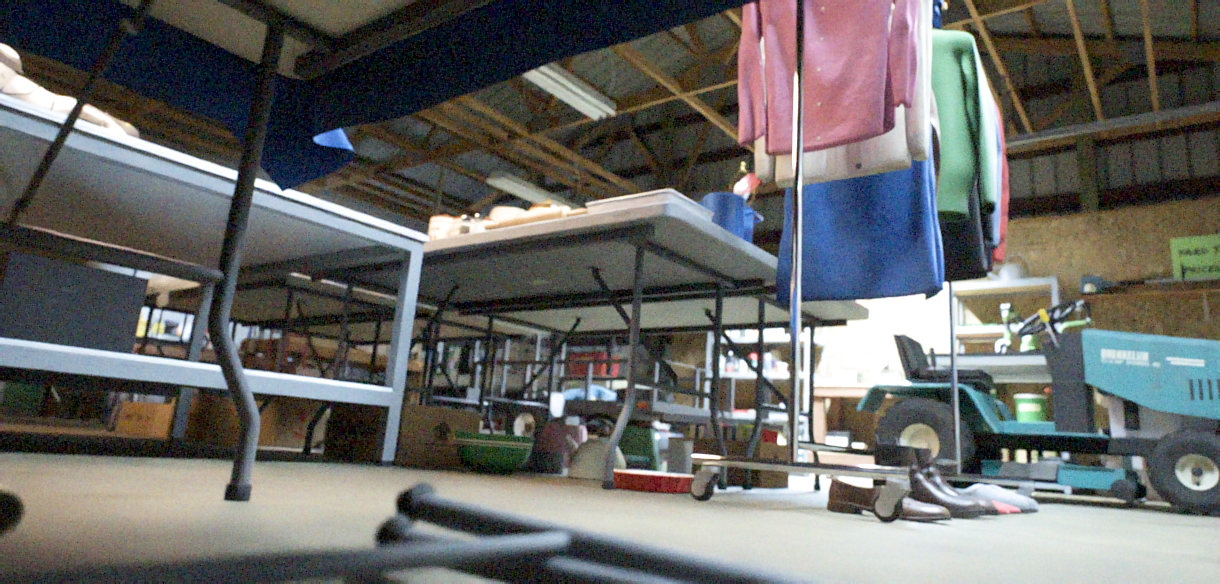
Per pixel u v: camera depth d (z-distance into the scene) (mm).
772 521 1306
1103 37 7181
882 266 2013
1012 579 786
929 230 1933
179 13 1135
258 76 1075
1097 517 2413
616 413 5736
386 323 4214
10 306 2020
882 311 7664
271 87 1078
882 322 7637
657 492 1951
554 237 2212
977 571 830
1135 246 6478
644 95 6944
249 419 1013
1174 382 3595
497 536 504
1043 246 6909
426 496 562
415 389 3198
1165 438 3443
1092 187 6793
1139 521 2348
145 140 9319
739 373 7928
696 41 6718
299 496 1124
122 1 1113
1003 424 4055
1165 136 6630
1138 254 6451
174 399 3585
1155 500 6076
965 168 2329
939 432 3979
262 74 1073
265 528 756
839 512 1664
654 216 1960
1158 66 6780
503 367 6414
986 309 7077
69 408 7512
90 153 1699
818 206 2157
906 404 4116
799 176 1777
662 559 427
